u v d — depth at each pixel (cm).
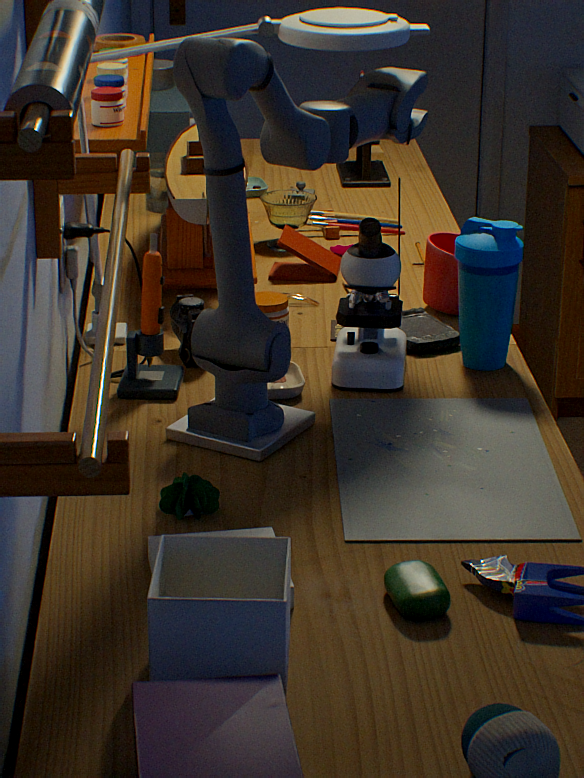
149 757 139.6
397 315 226.5
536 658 167.3
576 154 439.9
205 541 166.8
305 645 169.2
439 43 461.2
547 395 451.0
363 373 228.4
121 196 179.3
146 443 213.6
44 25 138.0
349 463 207.8
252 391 212.1
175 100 327.1
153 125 319.9
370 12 235.3
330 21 229.0
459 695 161.1
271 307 242.3
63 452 121.7
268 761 139.1
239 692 148.6
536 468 206.8
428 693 161.4
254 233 294.6
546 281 450.1
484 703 159.9
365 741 154.0
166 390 225.8
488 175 473.7
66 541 189.3
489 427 218.1
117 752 152.2
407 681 163.3
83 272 281.3
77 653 167.6
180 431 213.4
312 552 187.3
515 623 173.4
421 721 157.0
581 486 203.0
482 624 173.2
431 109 467.6
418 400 226.1
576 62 465.0
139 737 142.2
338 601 177.4
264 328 208.7
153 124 319.8
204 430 213.0
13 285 172.1
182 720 144.5
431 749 152.9
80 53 131.7
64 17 139.7
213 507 195.1
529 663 166.4
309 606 176.4
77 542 189.1
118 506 197.4
